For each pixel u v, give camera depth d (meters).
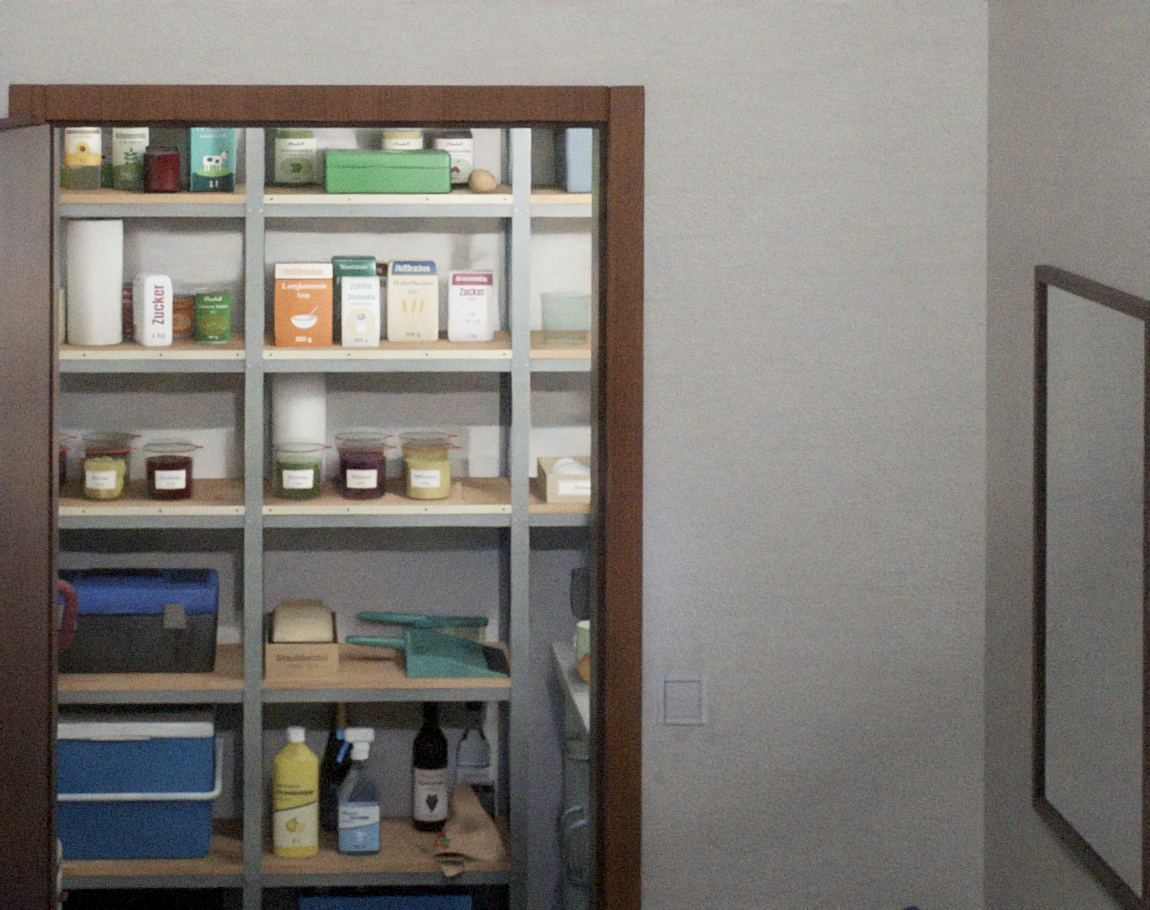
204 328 5.825
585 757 5.266
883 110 4.464
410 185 5.746
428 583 6.085
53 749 4.440
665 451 4.449
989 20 4.461
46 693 4.340
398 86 4.412
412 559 6.084
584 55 4.442
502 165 6.076
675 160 4.449
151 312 5.773
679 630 4.451
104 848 5.752
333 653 5.751
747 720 4.457
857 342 4.463
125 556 6.054
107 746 5.745
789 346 4.458
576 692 5.320
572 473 5.793
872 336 4.464
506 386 6.078
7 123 4.198
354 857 5.779
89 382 6.050
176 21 4.411
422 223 6.083
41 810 4.314
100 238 5.781
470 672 5.757
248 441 5.719
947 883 4.472
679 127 4.449
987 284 4.466
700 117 4.451
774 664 4.458
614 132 4.428
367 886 5.968
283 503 5.750
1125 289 3.731
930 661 4.470
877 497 4.466
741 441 4.455
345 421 6.076
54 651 4.452
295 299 5.775
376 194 5.742
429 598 6.085
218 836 5.918
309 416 5.885
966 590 4.473
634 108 4.429
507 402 6.074
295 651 5.747
